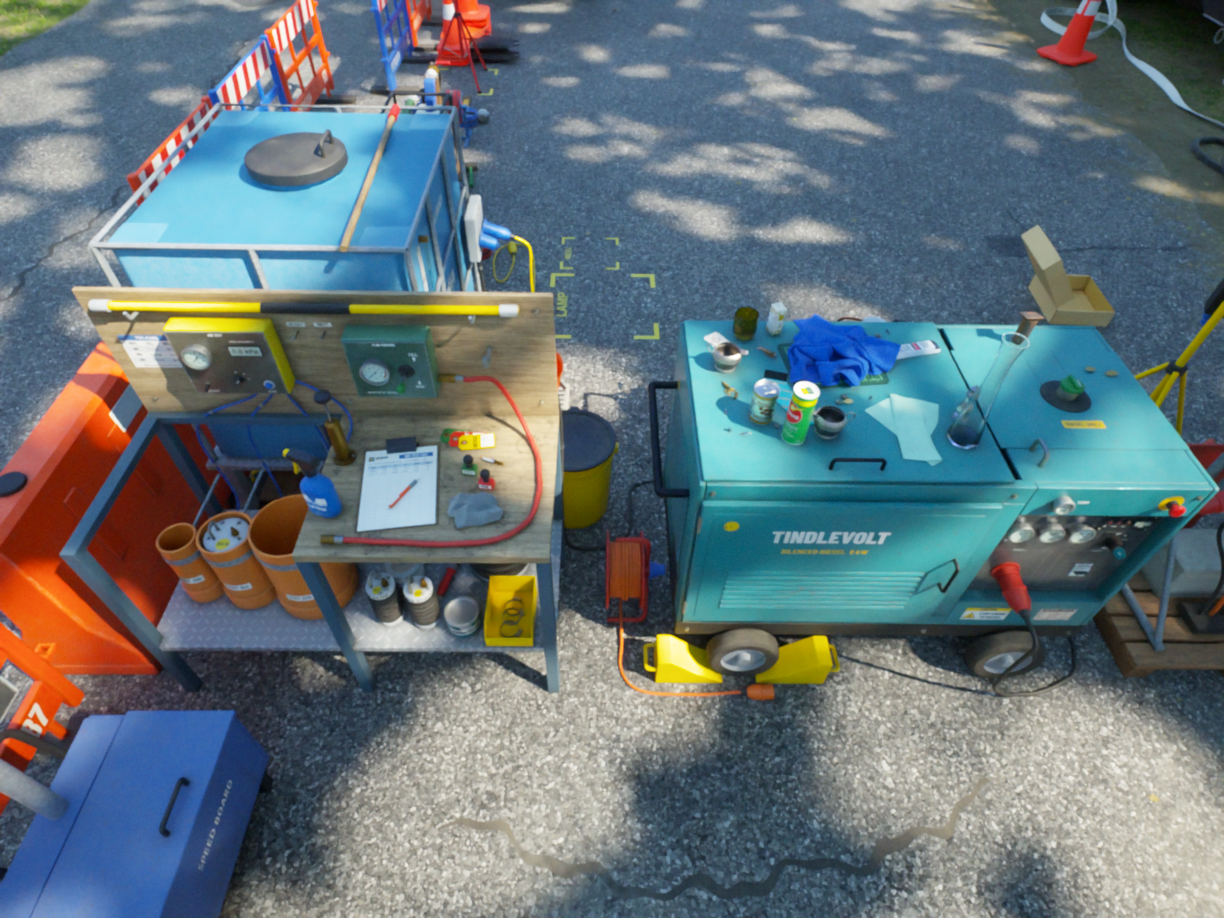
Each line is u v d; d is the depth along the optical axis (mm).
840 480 1936
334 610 2140
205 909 1902
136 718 2010
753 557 2139
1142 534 2169
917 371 2242
